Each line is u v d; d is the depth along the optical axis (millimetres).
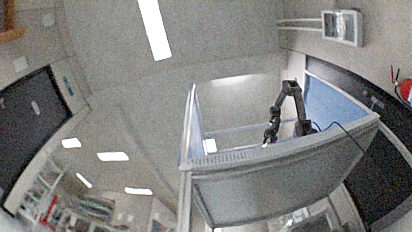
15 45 580
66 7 1393
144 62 2206
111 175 4280
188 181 418
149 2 1627
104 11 1635
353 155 488
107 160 3762
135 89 2225
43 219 1222
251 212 753
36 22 855
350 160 515
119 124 2640
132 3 1630
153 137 3122
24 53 797
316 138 385
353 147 440
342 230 423
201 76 2110
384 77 338
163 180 3939
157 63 2223
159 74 2092
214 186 516
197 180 438
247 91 2483
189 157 735
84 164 4100
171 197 4406
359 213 459
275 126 852
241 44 2031
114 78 2344
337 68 877
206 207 644
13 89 708
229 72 2065
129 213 2731
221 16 1798
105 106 2407
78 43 1884
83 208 2591
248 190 549
